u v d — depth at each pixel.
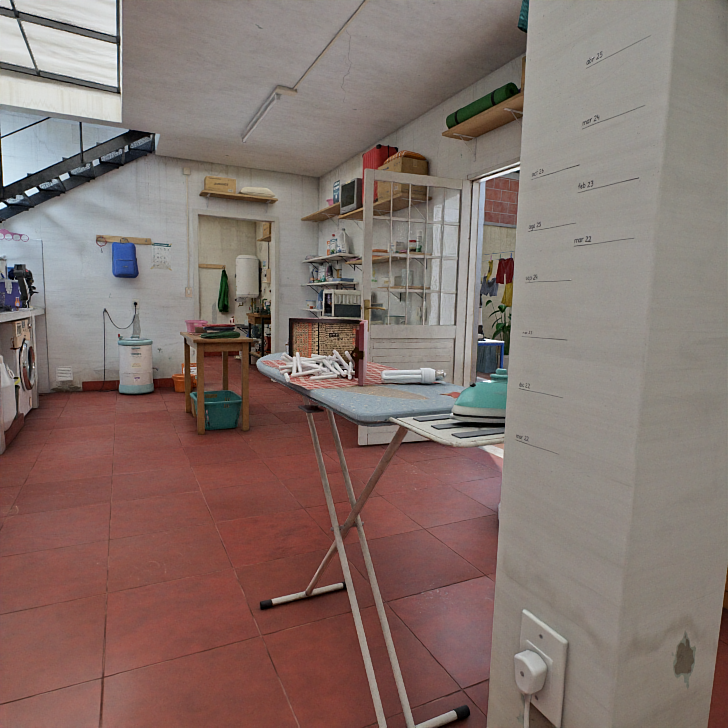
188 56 3.380
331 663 1.475
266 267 9.088
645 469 0.526
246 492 2.785
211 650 1.517
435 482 3.016
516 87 3.081
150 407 4.906
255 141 5.156
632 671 0.560
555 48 0.594
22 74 4.318
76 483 2.853
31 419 4.307
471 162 3.746
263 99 4.077
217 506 2.585
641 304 0.506
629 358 0.520
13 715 1.258
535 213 0.632
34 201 5.235
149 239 5.775
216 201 6.062
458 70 3.492
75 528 2.296
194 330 4.515
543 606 0.639
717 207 0.528
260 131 4.849
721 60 0.503
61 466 3.132
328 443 3.800
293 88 3.830
